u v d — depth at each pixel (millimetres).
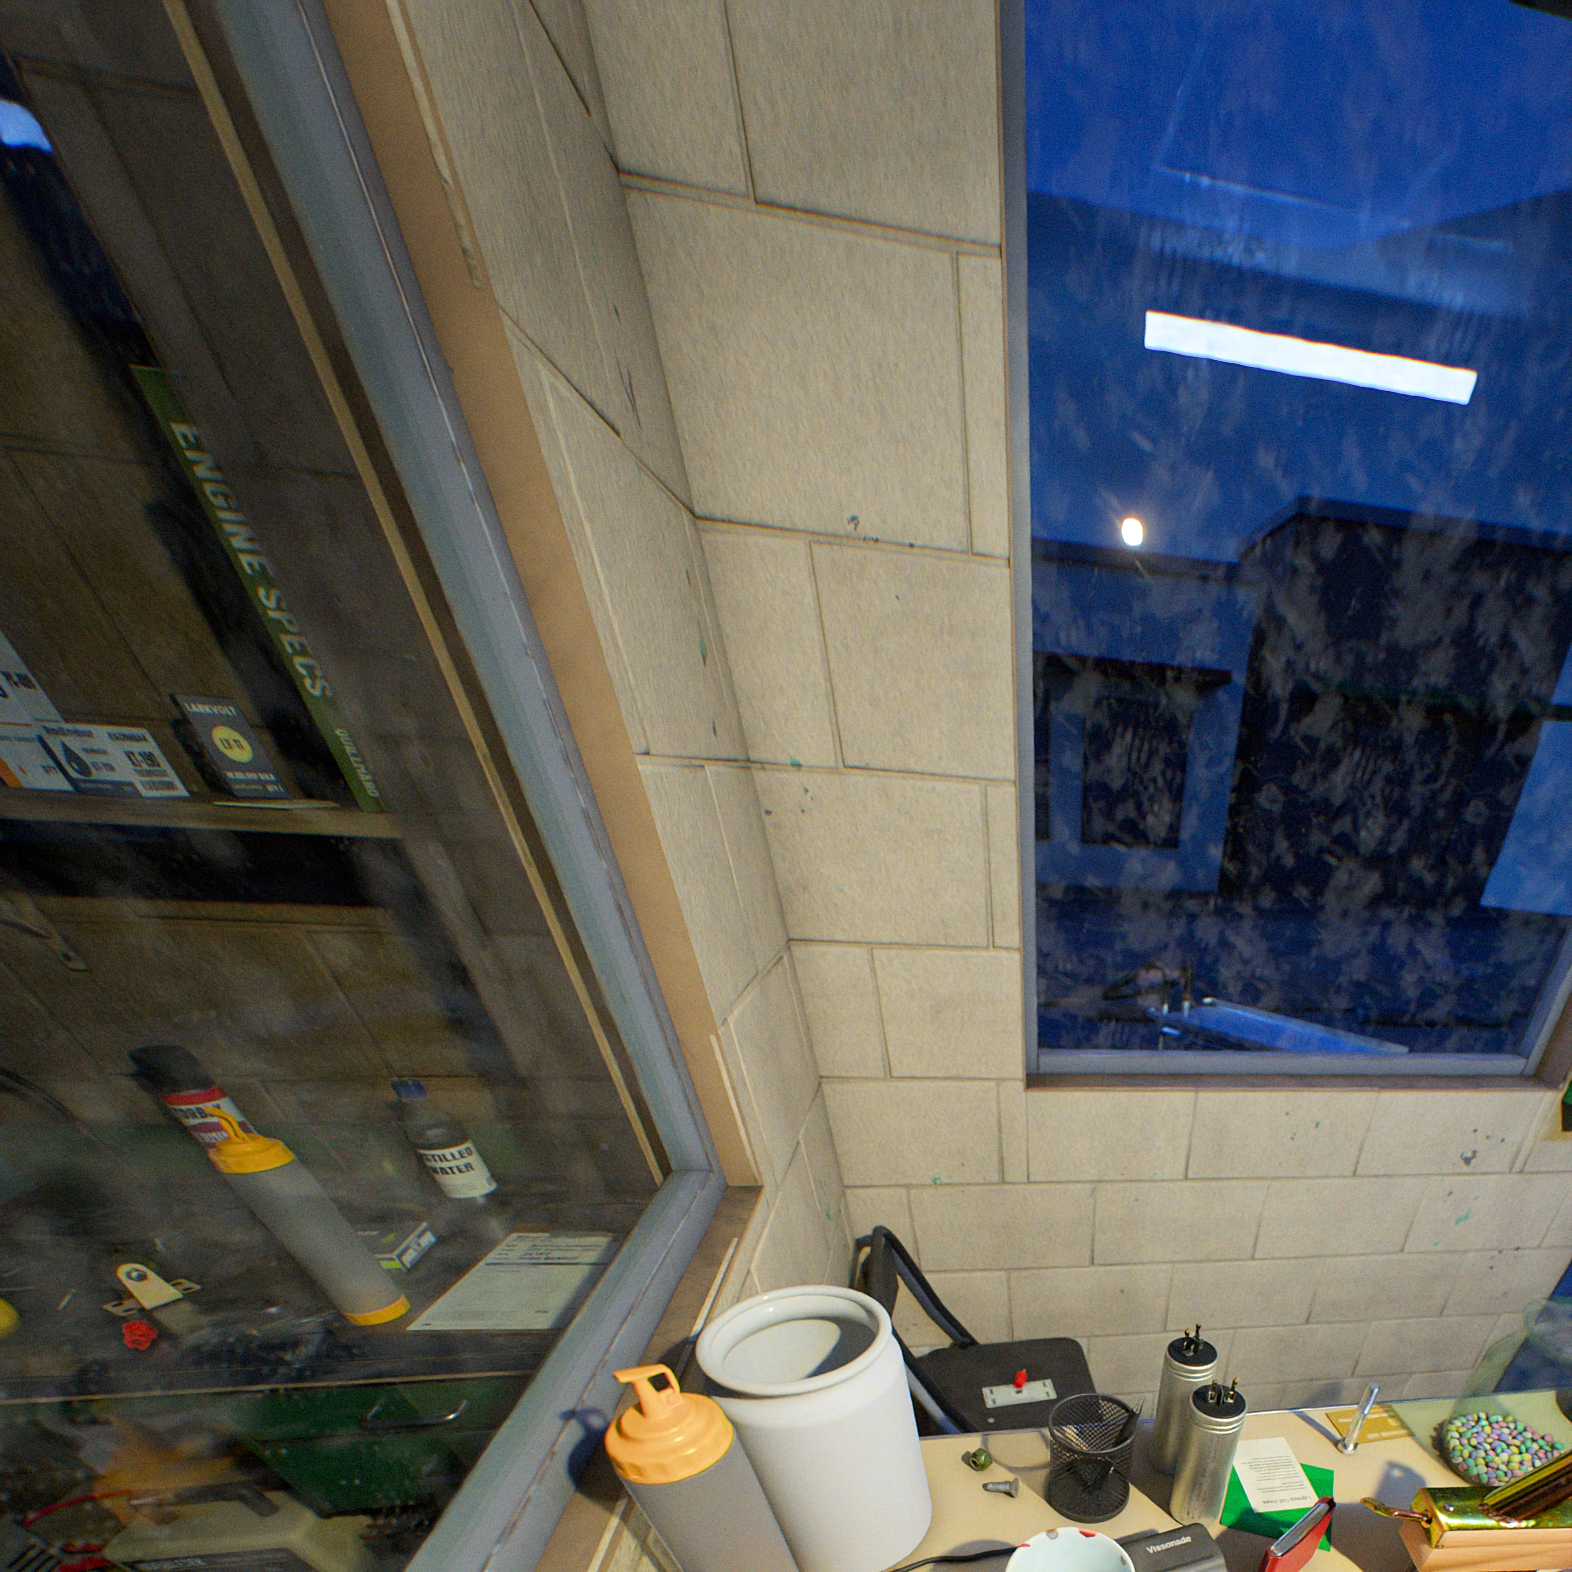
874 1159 1358
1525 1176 1639
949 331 753
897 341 752
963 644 912
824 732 946
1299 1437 752
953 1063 1261
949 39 649
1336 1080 1460
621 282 643
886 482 814
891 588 870
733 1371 522
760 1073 871
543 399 485
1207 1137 1440
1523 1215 1718
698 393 754
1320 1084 1434
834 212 697
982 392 783
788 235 701
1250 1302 1765
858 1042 1213
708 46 634
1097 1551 514
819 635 888
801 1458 476
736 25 630
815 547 838
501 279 445
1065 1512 646
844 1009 1175
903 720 951
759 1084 862
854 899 1076
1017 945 1153
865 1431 487
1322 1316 1840
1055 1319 1701
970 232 716
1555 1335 2047
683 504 770
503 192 456
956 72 660
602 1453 504
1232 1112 1412
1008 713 963
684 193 680
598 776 582
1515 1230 1747
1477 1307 1912
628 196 675
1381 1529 662
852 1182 1382
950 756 983
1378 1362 1999
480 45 444
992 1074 1286
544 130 524
